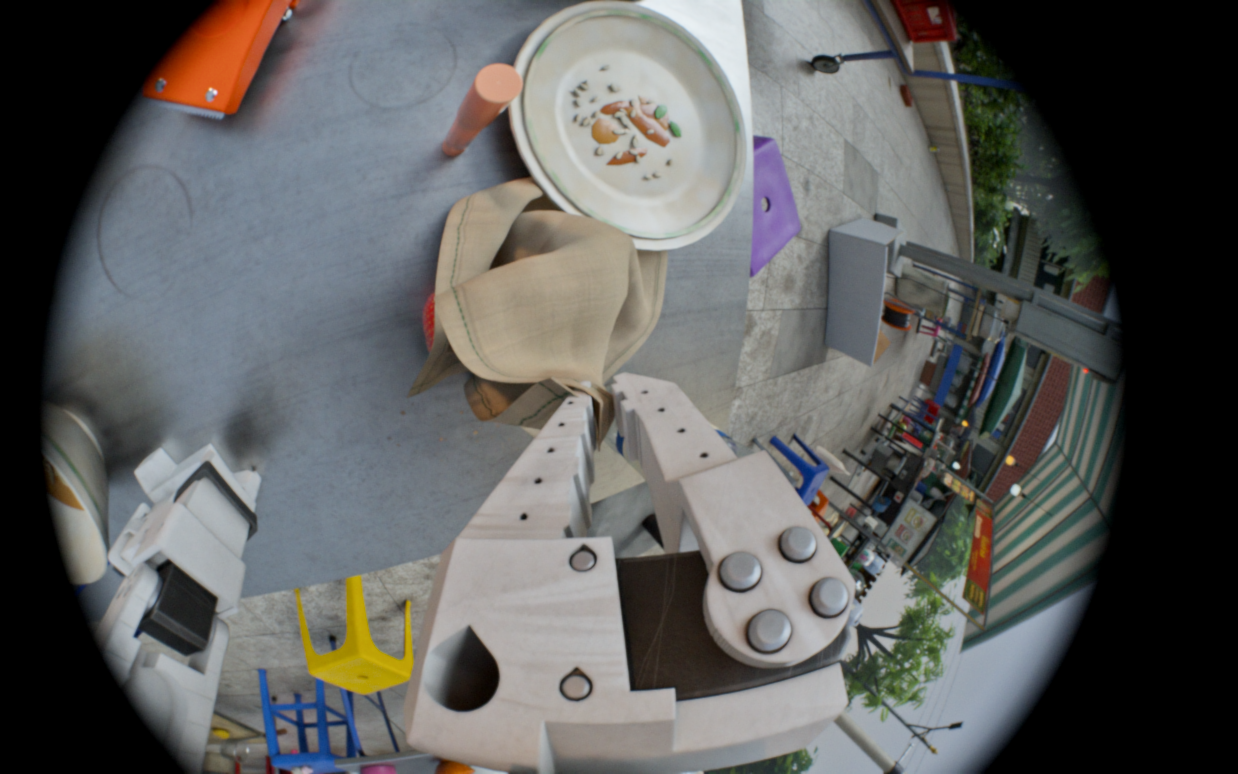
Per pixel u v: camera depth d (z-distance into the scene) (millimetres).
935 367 4390
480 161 164
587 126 171
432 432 226
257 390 150
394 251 166
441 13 99
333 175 126
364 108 115
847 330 1341
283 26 60
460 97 137
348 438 197
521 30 125
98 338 65
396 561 256
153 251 77
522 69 125
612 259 139
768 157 510
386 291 174
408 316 187
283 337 150
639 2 134
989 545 1710
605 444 306
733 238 273
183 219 83
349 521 219
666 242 218
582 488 80
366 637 647
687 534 61
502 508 70
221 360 129
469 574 50
